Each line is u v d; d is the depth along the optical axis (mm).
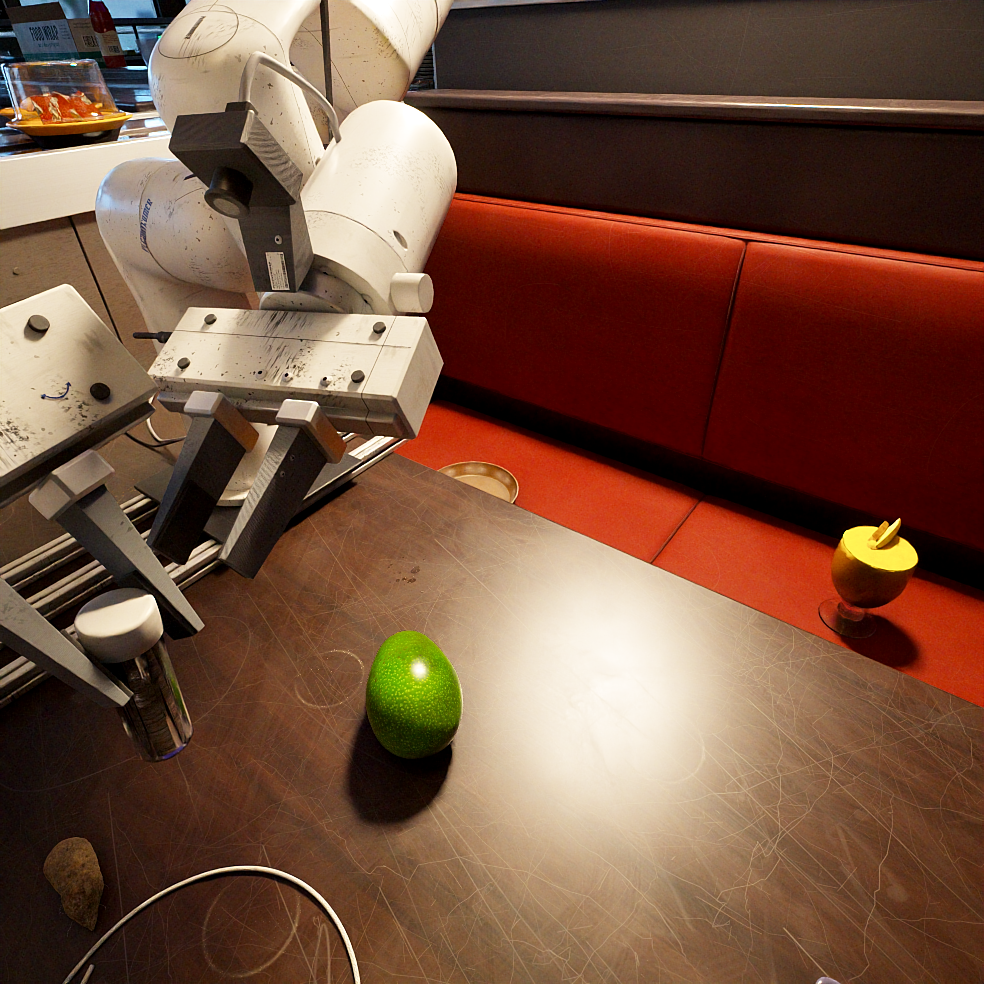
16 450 199
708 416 1031
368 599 568
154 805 421
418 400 280
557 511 1108
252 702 484
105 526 215
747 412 983
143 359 932
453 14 1093
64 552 613
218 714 476
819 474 964
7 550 640
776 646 511
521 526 645
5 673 490
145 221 478
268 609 562
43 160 745
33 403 206
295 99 331
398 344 272
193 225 454
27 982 344
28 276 783
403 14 427
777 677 487
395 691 411
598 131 945
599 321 1066
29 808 422
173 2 8218
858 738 444
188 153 236
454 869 383
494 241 1118
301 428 263
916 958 340
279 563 611
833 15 790
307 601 569
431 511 670
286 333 291
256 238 271
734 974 337
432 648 448
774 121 803
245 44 303
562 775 429
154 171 481
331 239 289
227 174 239
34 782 437
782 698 472
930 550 974
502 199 1103
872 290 801
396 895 372
